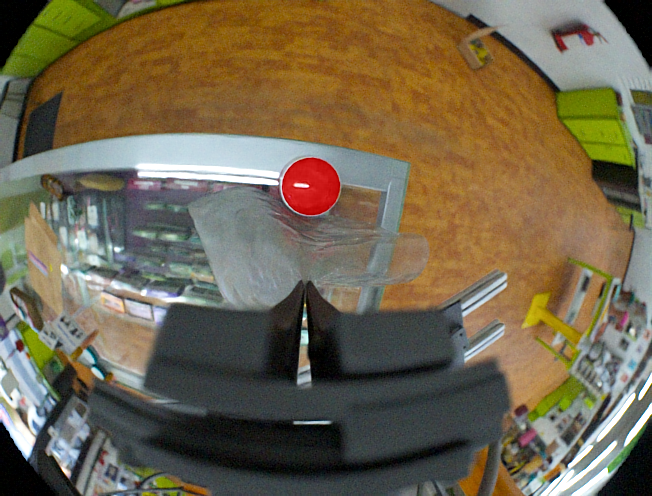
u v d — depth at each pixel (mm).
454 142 1217
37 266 222
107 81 773
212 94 980
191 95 959
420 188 1274
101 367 307
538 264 1631
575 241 1697
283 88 1029
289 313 84
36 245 211
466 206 1346
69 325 258
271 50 948
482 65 980
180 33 798
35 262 218
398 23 950
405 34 979
